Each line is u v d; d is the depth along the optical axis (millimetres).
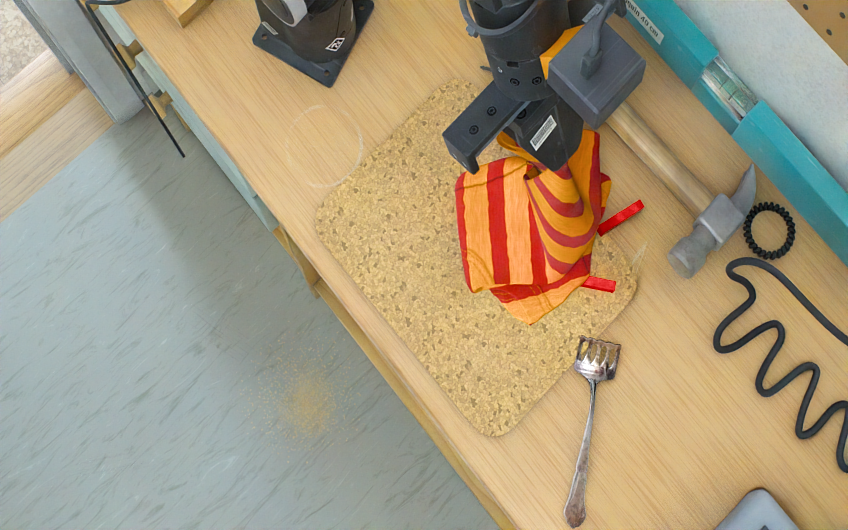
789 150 883
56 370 1787
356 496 1744
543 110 654
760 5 843
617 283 902
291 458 1757
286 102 942
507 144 868
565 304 897
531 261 896
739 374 890
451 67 951
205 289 1822
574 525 857
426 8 964
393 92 945
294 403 1778
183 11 938
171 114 1895
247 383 1785
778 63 873
